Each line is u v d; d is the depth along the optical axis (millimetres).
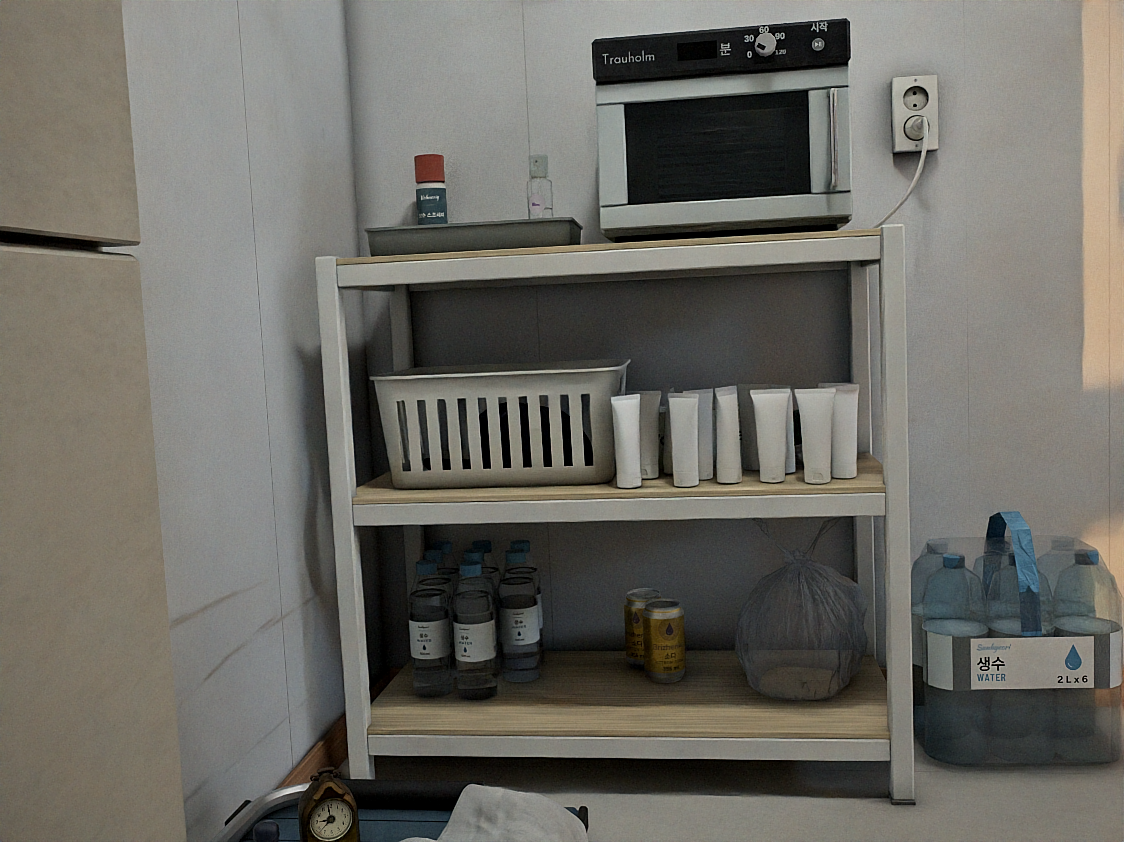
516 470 1563
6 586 386
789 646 1854
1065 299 1737
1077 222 1723
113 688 451
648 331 1834
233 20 1414
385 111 1860
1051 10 1698
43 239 435
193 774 1242
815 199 1436
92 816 433
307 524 1609
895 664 1452
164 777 489
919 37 1729
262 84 1500
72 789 420
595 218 1828
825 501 1445
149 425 486
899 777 1466
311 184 1671
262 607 1442
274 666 1474
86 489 436
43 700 404
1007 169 1730
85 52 446
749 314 1808
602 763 1651
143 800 471
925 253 1760
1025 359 1755
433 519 1523
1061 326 1742
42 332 411
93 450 442
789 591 1844
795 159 1701
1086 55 1697
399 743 1563
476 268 1480
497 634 1768
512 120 1831
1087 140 1709
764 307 1804
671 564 1868
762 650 1843
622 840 1407
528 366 1803
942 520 1798
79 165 439
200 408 1288
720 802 1502
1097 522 1764
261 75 1497
